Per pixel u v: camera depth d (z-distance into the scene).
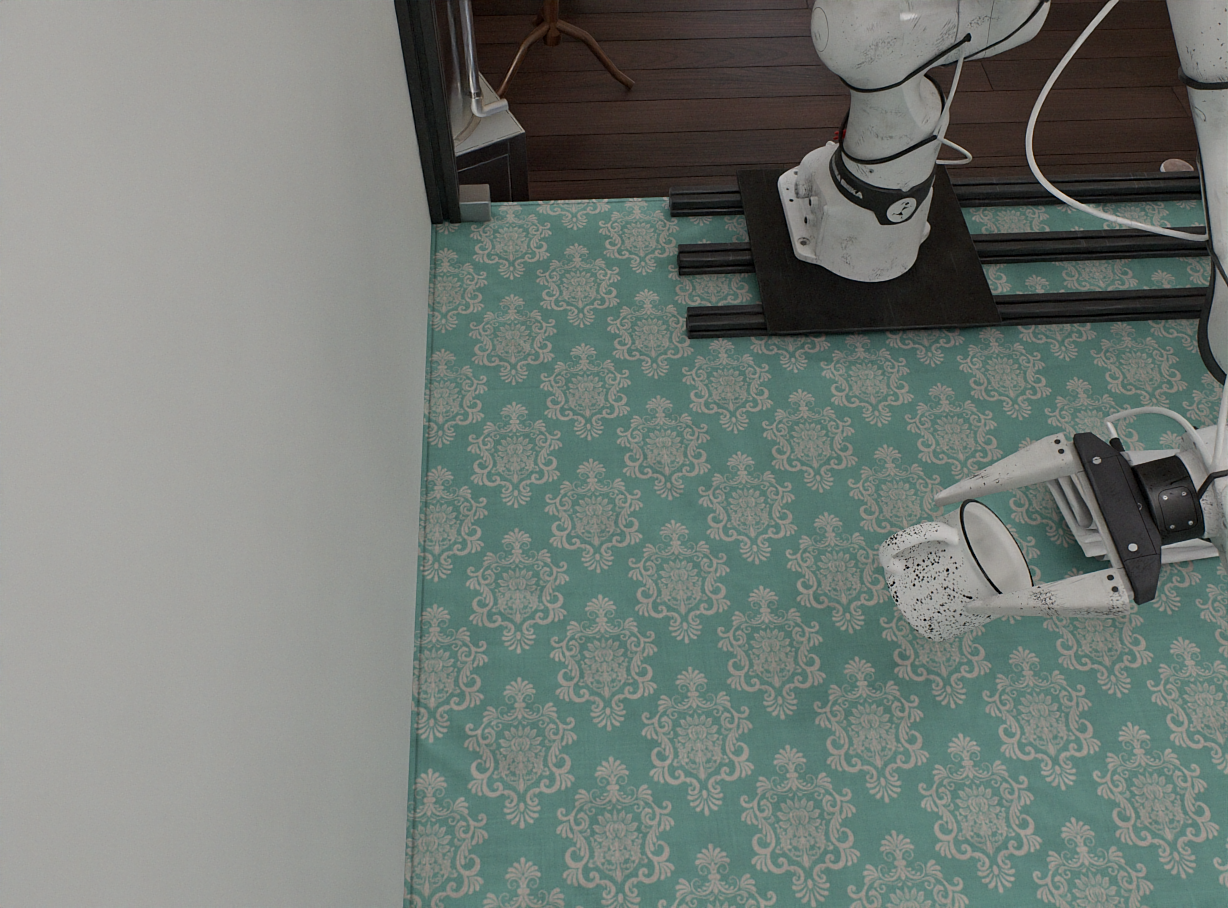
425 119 1.277
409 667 1.036
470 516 1.162
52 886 0.311
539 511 1.168
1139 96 2.783
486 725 1.029
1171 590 1.134
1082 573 1.143
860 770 1.014
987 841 0.979
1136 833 0.987
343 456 0.764
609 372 1.283
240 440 0.517
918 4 1.037
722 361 1.298
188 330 0.450
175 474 0.427
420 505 1.169
